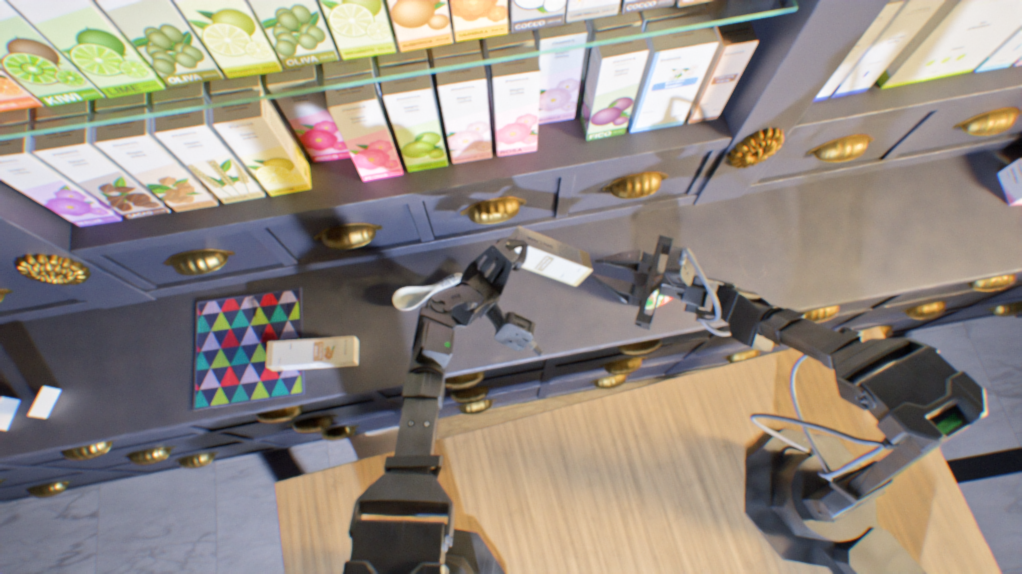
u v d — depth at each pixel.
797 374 1.067
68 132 0.771
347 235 1.030
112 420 1.073
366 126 0.828
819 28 0.747
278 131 0.833
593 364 1.415
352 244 1.042
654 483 1.012
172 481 1.784
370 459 1.033
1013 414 1.801
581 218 1.157
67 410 1.081
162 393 1.087
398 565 0.582
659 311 1.118
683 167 1.057
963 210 1.172
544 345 1.102
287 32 0.670
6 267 0.940
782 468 0.984
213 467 1.794
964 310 1.611
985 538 1.695
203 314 1.130
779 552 0.967
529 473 1.021
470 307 0.809
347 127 0.822
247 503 1.760
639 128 0.970
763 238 1.162
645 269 0.981
